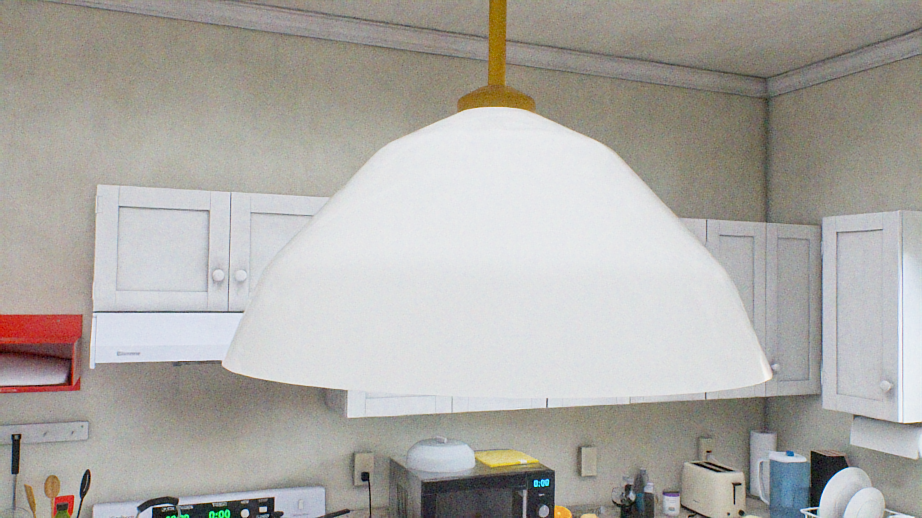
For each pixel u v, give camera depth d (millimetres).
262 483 2764
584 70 3298
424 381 344
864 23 2847
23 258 2500
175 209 2383
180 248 2385
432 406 2673
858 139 3205
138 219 2342
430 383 343
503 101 487
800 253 3327
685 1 2656
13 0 2508
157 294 2350
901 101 3027
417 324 356
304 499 2753
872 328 2760
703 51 3215
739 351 400
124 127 2623
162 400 2646
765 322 3235
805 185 3456
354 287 377
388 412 2613
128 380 2607
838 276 2902
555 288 360
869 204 3148
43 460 2507
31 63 2523
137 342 2201
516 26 2941
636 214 414
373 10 2793
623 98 3381
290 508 2731
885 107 3092
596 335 354
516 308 354
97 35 2599
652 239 402
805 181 3457
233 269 2435
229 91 2756
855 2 2640
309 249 416
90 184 2579
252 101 2785
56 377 2338
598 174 427
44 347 2511
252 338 415
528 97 496
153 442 2632
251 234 2466
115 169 2609
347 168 2910
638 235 398
